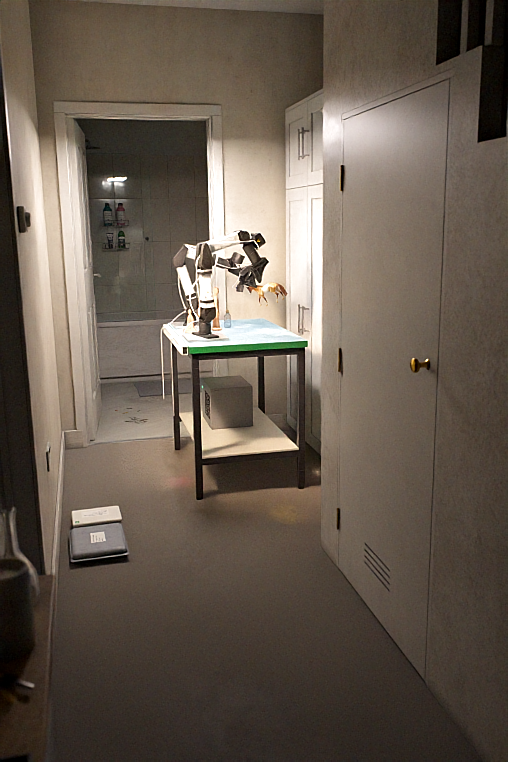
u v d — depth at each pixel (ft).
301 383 11.923
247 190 14.517
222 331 12.874
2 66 6.321
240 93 14.088
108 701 6.928
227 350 11.465
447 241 6.107
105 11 13.213
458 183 5.870
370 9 7.327
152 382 20.601
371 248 7.706
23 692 2.871
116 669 7.423
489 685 5.913
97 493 12.276
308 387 13.963
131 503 11.815
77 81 13.347
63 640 7.955
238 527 10.825
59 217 13.771
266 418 13.994
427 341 6.585
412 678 7.205
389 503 7.684
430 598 6.872
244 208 14.578
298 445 12.157
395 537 7.588
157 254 22.477
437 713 6.690
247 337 12.165
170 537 10.517
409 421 7.068
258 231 14.745
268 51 14.048
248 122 14.241
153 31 13.478
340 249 8.623
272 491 12.246
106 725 6.597
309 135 12.908
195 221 22.545
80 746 6.337
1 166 6.431
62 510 11.569
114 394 19.369
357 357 8.313
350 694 6.976
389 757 6.152
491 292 5.502
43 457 8.851
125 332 20.433
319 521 10.997
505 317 5.341
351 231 8.237
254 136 14.326
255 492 12.213
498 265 5.386
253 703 6.867
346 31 7.990
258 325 13.549
